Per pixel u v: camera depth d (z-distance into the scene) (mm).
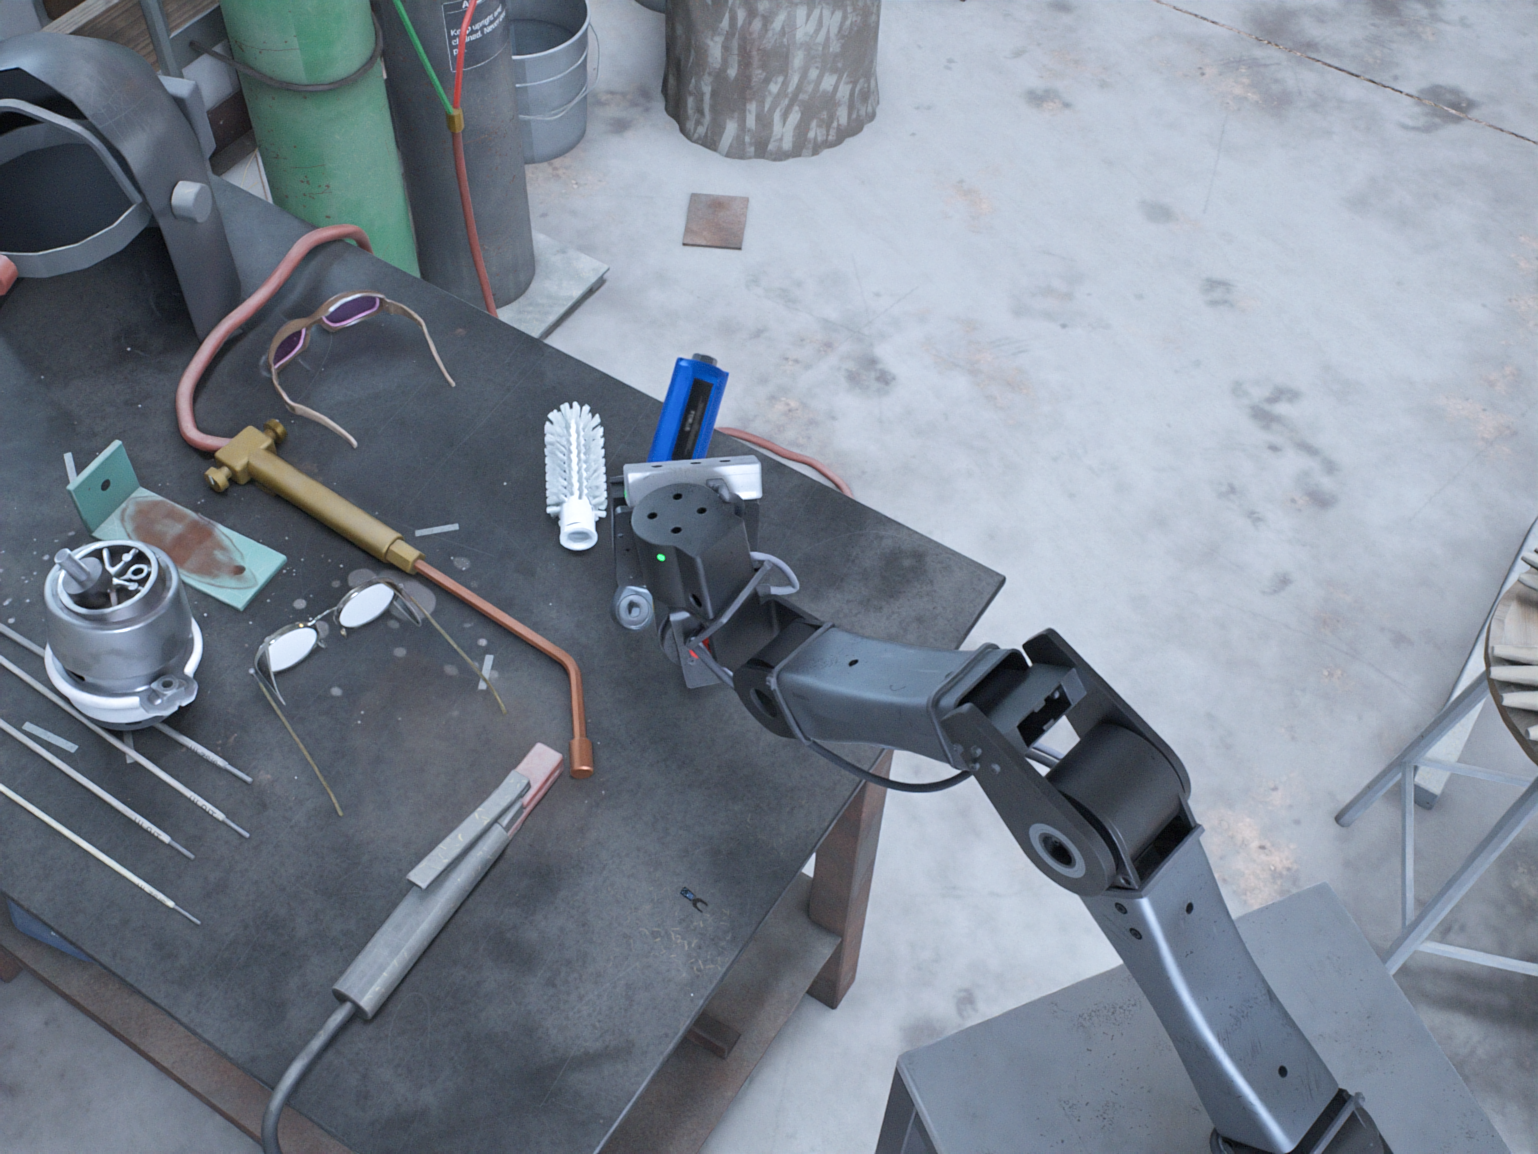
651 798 1275
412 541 1419
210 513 1432
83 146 1560
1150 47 3214
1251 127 3074
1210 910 935
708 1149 1923
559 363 1549
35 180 1556
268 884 1224
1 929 1851
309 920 1208
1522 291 2826
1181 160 3012
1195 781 2234
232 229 1648
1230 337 2743
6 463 1460
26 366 1530
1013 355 2706
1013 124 3063
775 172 2965
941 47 3198
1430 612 2413
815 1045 2001
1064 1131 1110
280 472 1424
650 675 1343
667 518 1084
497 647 1355
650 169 2962
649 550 1076
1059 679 918
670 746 1303
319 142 2153
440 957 1193
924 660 994
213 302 1519
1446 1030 2032
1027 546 2469
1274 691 2324
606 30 3205
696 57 2870
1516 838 2194
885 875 2139
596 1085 1140
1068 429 2611
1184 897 920
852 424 2606
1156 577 2440
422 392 1523
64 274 1604
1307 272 2842
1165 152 3025
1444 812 2215
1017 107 3093
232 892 1219
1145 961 930
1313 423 2632
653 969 1191
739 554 1083
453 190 2482
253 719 1309
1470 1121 1121
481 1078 1141
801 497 1459
